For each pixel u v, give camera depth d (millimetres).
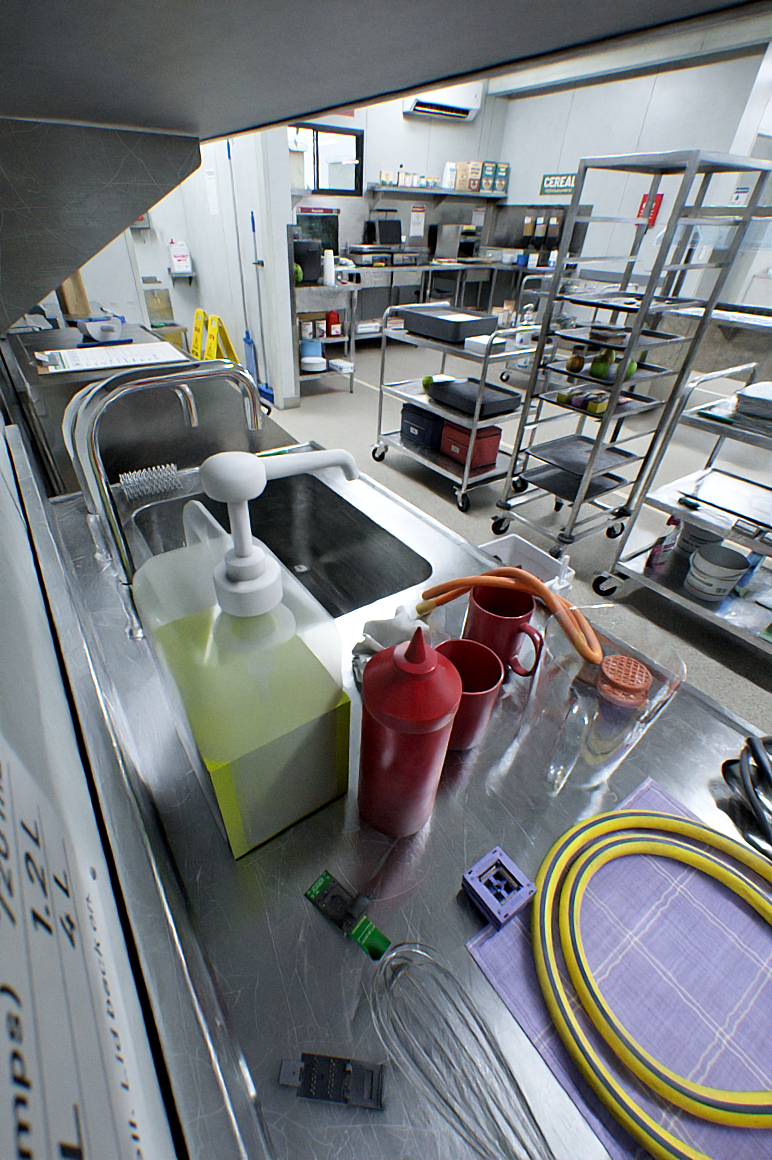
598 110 5282
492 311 6624
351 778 515
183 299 5191
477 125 5978
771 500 1839
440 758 406
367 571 1040
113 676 620
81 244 450
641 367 2185
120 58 232
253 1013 362
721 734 570
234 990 373
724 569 1809
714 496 1921
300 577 1265
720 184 4695
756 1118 313
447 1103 318
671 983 381
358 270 5374
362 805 471
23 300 448
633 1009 368
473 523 2730
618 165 1799
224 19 182
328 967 385
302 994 372
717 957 395
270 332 3894
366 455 3472
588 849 450
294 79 260
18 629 311
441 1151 311
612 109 5173
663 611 2147
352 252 5632
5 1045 100
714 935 407
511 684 624
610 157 1641
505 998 371
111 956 212
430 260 6390
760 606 1889
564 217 5928
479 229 6171
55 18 185
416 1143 313
